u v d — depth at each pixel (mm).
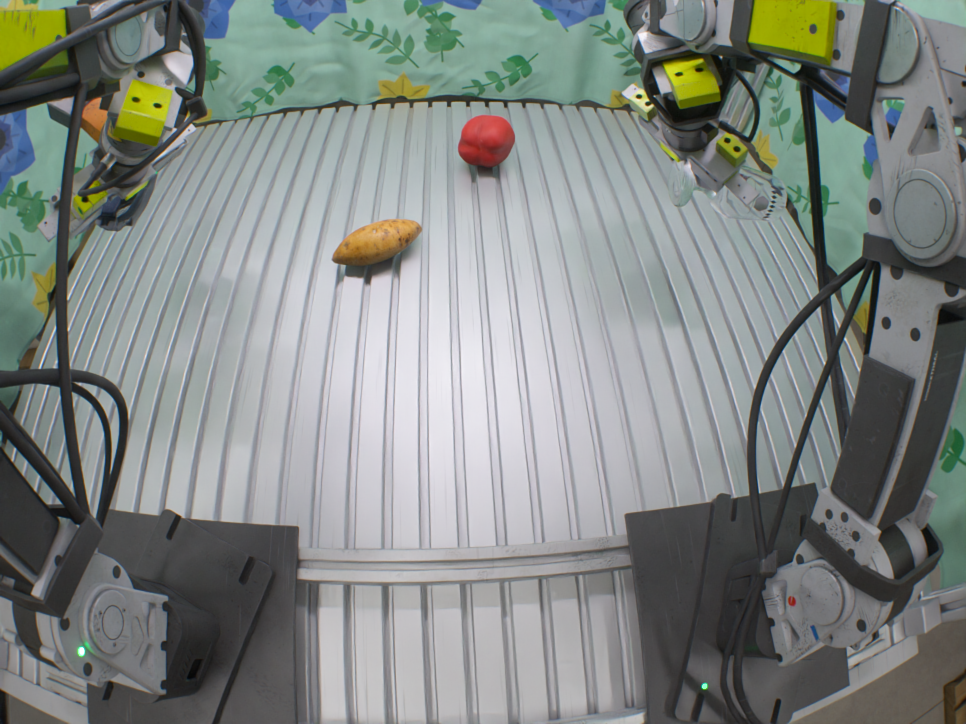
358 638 359
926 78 116
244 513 410
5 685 255
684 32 283
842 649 315
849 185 543
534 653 360
